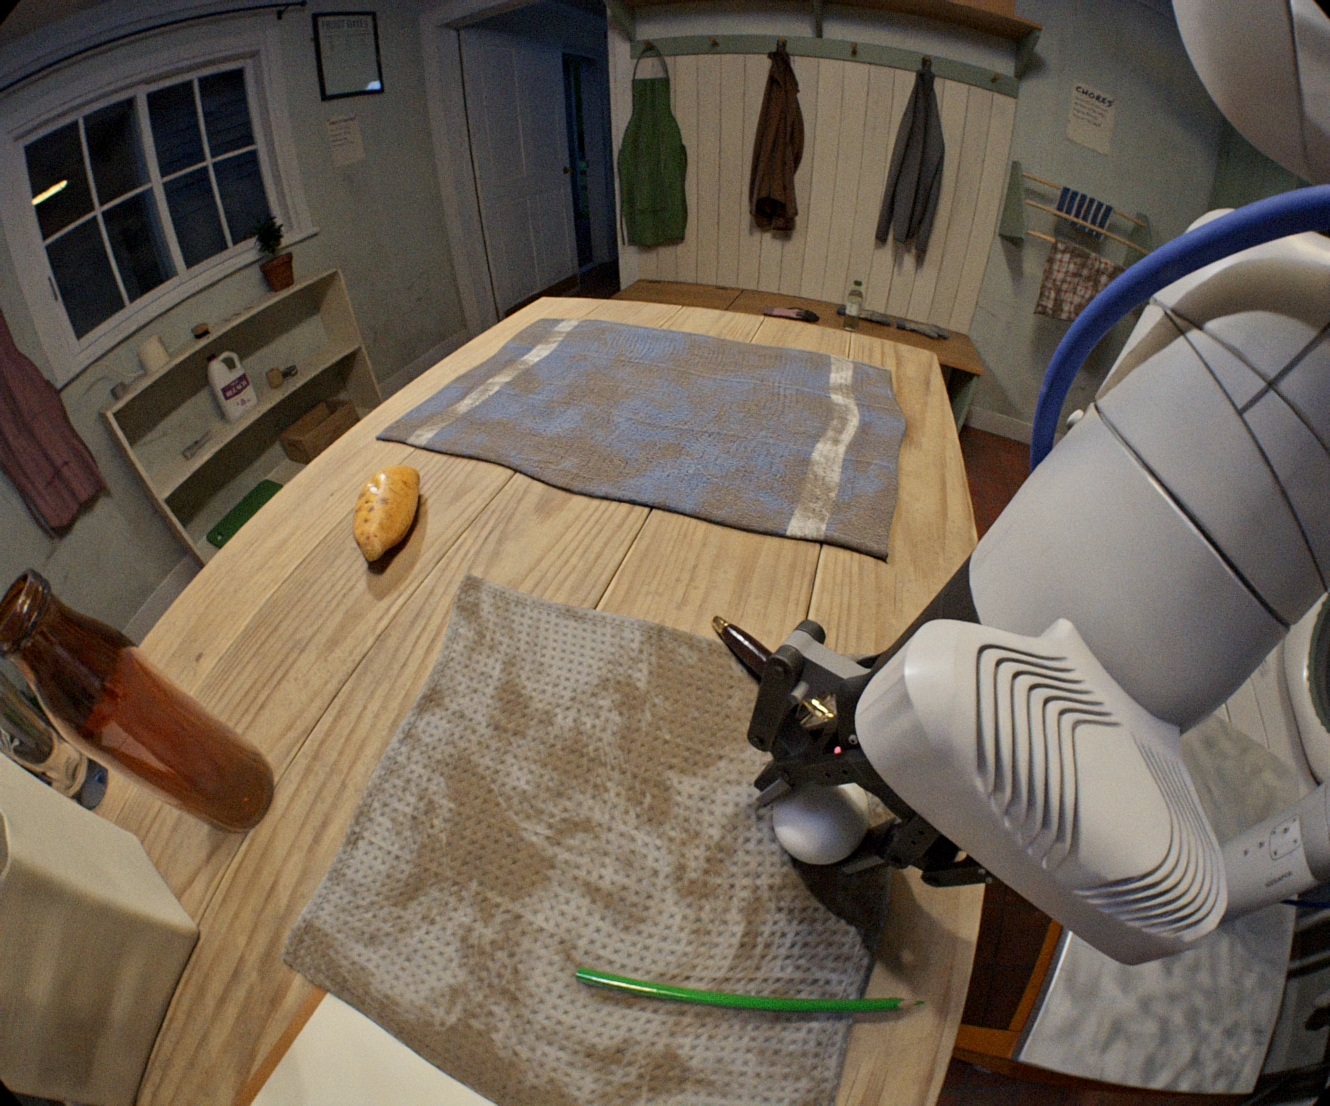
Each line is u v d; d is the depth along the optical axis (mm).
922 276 1748
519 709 283
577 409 523
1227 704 674
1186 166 796
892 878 208
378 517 352
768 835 230
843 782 160
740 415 508
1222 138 570
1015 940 703
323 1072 114
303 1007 140
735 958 186
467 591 346
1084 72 796
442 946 183
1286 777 241
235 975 141
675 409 517
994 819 52
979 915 185
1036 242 1422
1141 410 58
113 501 1059
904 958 176
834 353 641
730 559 370
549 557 374
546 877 215
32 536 716
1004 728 53
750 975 179
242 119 1791
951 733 55
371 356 2202
